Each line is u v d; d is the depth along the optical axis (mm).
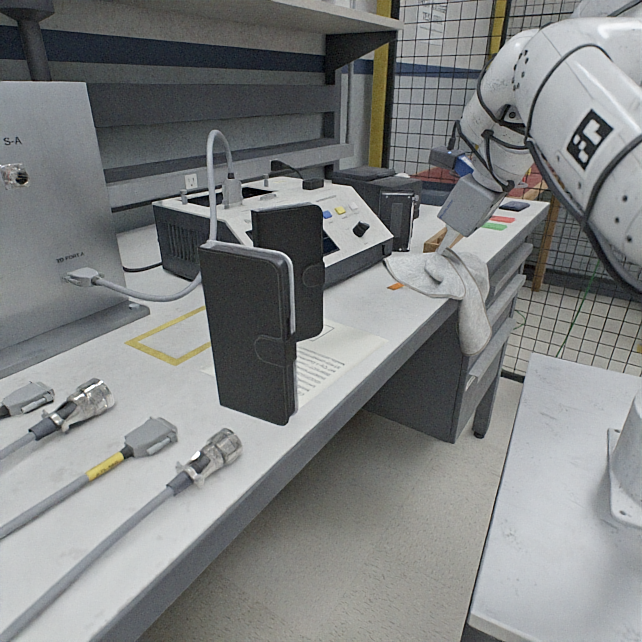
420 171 2190
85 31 882
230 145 1260
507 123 589
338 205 836
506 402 1912
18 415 468
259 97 1202
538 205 1309
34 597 302
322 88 1410
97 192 609
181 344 597
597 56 330
